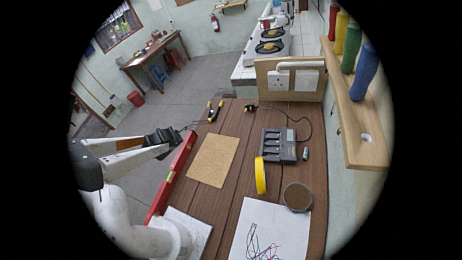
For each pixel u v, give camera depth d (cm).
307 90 57.5
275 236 38.2
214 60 320.2
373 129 16.5
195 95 251.4
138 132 229.9
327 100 55.0
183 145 61.9
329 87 52.6
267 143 55.5
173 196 54.0
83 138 277.2
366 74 15.8
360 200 19.5
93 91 215.1
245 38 294.7
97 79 218.7
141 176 172.6
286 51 89.0
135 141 28.0
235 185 50.9
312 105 63.8
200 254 38.6
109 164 16.7
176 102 253.6
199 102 235.6
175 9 278.7
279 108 66.1
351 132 17.2
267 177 49.7
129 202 153.4
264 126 63.5
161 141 27.5
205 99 236.4
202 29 303.0
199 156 62.0
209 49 339.4
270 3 217.6
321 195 41.6
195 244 40.6
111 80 242.8
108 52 228.3
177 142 31.9
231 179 52.6
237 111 73.8
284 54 87.2
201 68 311.8
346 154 16.3
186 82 289.8
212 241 41.4
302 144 53.8
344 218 27.3
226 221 44.4
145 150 23.1
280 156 49.7
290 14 140.4
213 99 85.3
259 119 66.7
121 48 250.3
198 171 57.6
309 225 37.5
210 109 77.2
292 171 48.7
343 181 32.2
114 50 238.2
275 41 96.8
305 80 53.9
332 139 45.2
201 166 58.7
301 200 40.2
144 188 160.6
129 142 26.9
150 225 40.2
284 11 139.8
